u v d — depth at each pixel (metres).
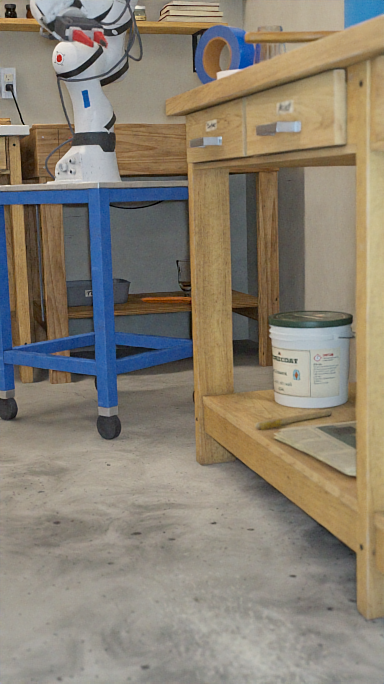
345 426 1.873
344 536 1.542
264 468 1.889
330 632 1.419
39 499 2.074
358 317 1.407
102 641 1.411
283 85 1.586
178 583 1.610
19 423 2.769
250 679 1.290
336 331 2.088
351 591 1.560
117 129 3.255
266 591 1.568
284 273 3.735
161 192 2.628
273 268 3.493
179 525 1.888
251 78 1.653
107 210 2.466
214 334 2.256
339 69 1.398
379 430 1.412
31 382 3.359
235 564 1.684
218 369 2.271
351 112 1.391
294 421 1.981
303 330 2.077
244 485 2.130
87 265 3.954
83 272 3.953
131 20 2.632
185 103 2.053
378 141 1.320
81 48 2.594
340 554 1.717
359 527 1.456
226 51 3.987
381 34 1.197
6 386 2.786
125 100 3.899
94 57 2.621
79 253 3.937
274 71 1.549
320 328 2.072
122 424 2.722
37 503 2.048
